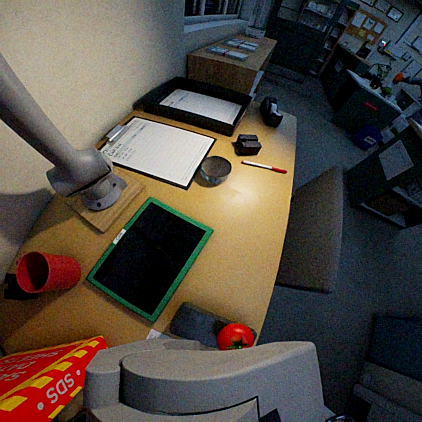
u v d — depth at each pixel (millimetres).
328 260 321
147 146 453
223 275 342
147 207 367
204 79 748
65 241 308
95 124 396
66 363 132
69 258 278
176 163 441
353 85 2009
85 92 309
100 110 387
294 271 404
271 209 431
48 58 182
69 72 240
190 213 391
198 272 336
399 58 1989
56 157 187
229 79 717
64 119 294
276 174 488
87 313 256
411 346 600
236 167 473
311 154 1681
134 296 283
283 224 418
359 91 1574
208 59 640
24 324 207
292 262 433
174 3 351
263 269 360
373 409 474
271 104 572
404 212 1468
